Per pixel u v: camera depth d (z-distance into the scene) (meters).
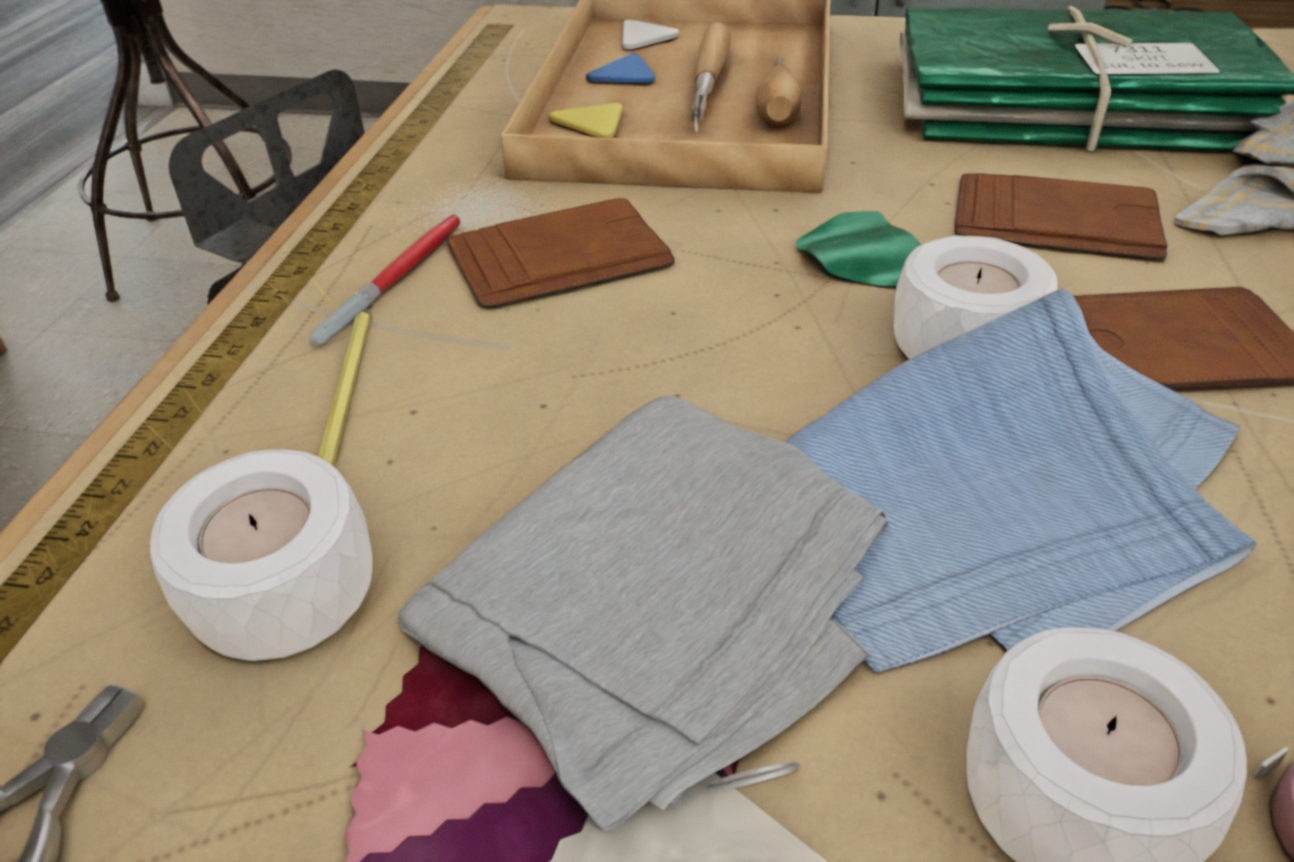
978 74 0.650
